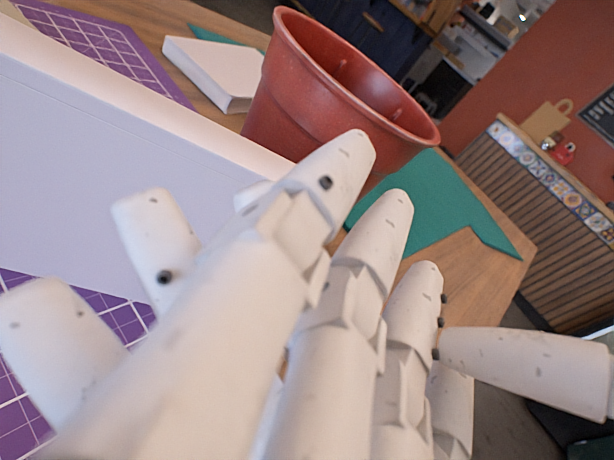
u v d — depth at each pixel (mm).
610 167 3337
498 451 1490
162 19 504
